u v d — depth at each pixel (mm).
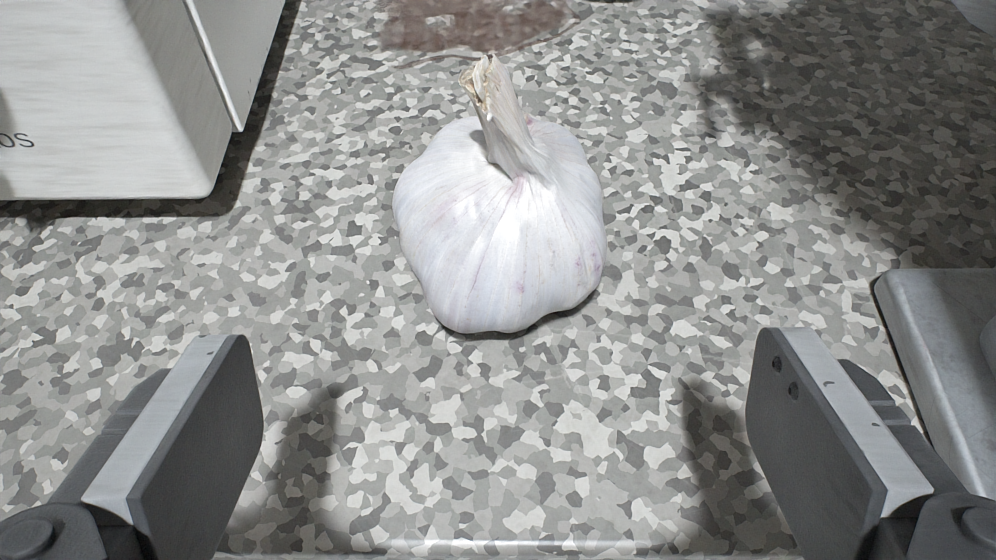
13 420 177
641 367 183
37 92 170
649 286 199
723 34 268
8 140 182
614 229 211
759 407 113
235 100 215
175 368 102
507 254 160
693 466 167
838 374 98
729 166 226
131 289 201
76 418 177
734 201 217
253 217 217
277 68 260
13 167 190
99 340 191
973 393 166
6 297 200
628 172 225
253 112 246
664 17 275
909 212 213
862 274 200
